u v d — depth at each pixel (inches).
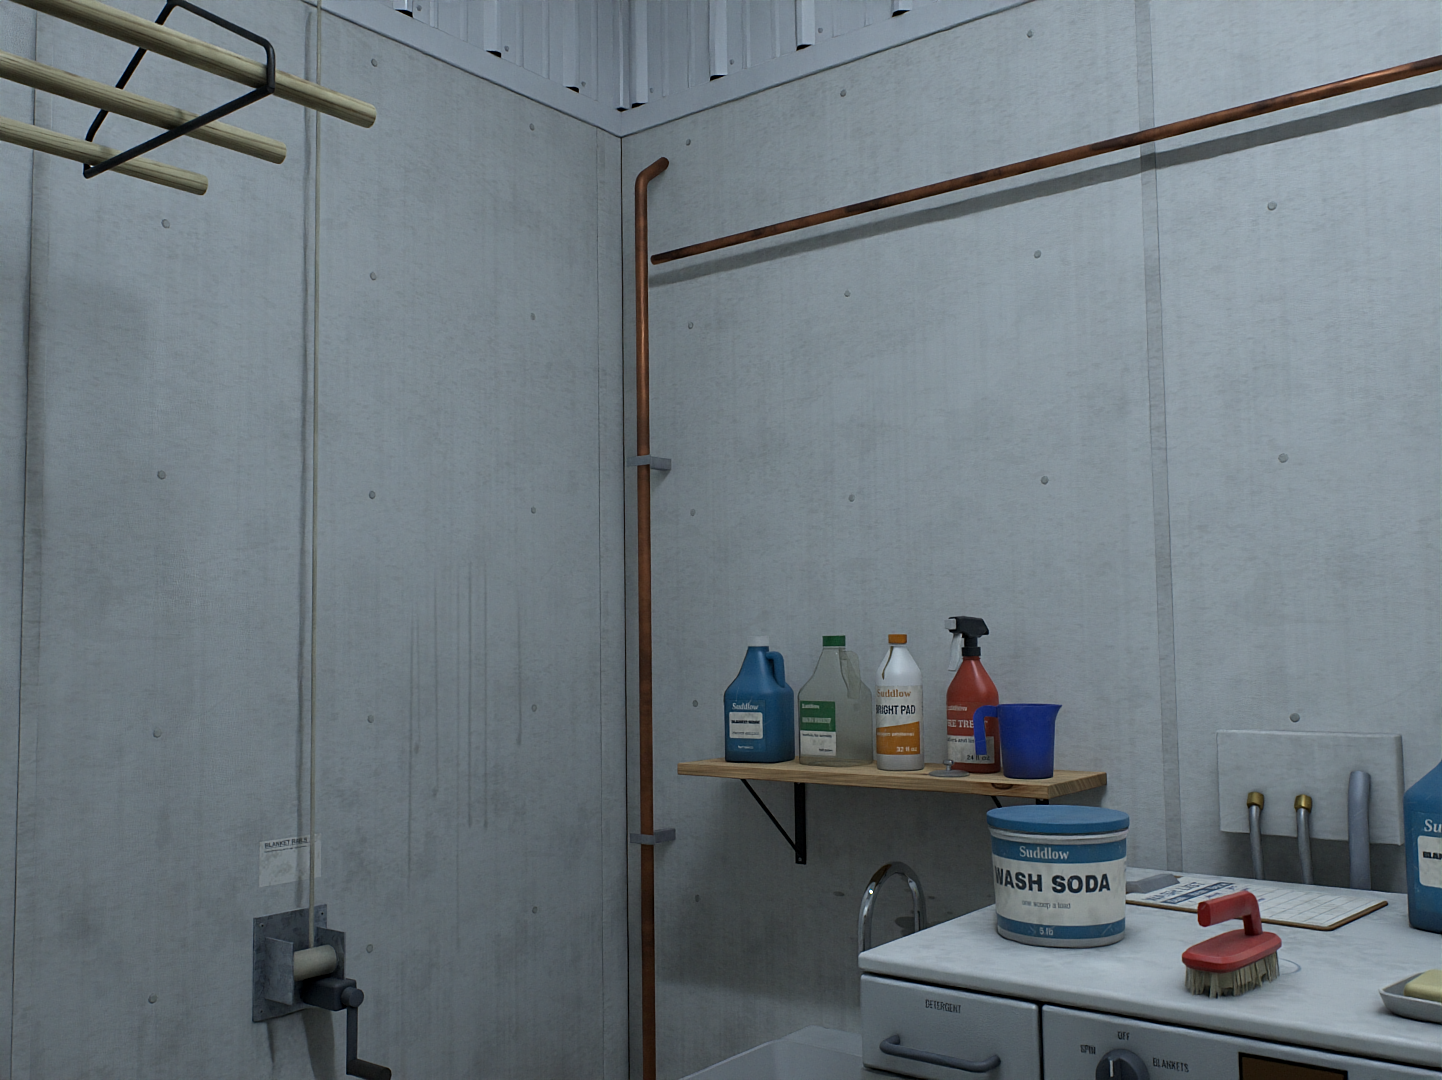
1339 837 77.43
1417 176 78.32
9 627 75.04
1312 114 82.18
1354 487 79.66
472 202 104.49
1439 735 76.20
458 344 102.54
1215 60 86.09
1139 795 86.89
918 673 91.77
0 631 74.64
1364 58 80.46
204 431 85.21
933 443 97.69
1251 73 84.62
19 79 61.11
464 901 99.97
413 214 99.73
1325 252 81.32
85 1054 77.07
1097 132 90.90
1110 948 61.71
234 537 86.48
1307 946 61.55
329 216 93.74
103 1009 78.04
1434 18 78.16
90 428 79.34
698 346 112.20
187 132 66.34
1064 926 61.73
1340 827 77.42
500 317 106.18
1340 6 81.46
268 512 88.57
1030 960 59.63
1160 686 86.26
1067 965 58.63
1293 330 82.27
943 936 64.67
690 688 110.96
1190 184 86.72
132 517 81.10
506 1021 102.60
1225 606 84.04
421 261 100.09
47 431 77.32
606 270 116.48
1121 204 89.58
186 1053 81.94
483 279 104.96
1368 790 76.08
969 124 97.10
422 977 96.49
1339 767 77.61
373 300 96.36
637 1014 112.87
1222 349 84.92
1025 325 93.55
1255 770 80.53
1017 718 84.60
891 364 100.26
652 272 115.87
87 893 77.68
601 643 113.19
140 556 81.36
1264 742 80.29
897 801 98.13
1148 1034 52.89
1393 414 78.52
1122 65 90.01
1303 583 81.20
